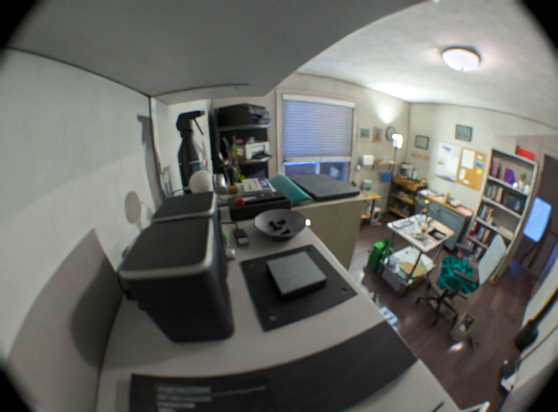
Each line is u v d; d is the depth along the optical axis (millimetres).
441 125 2131
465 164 1850
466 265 1119
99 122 117
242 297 158
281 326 129
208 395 65
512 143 835
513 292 871
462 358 663
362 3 57
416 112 2571
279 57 172
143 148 241
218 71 203
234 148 1153
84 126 93
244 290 167
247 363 98
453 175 2126
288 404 64
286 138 2369
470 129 1586
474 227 1660
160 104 305
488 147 1359
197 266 82
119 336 93
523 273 980
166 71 159
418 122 2603
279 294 155
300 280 161
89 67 68
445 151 2190
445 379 585
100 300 98
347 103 2328
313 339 117
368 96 2397
